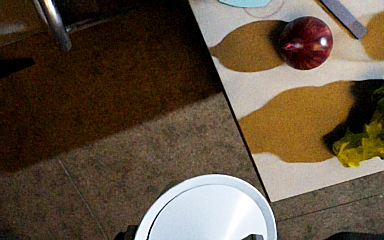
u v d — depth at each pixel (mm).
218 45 539
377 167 588
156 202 203
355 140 520
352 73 533
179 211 211
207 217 211
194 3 519
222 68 552
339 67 531
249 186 219
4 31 834
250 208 222
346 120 562
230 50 540
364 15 500
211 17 524
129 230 216
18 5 806
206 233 209
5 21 824
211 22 526
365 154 513
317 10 504
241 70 550
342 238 1431
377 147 500
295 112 567
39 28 823
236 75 554
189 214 211
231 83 560
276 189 626
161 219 211
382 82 533
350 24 501
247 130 588
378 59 521
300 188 620
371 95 543
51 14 481
